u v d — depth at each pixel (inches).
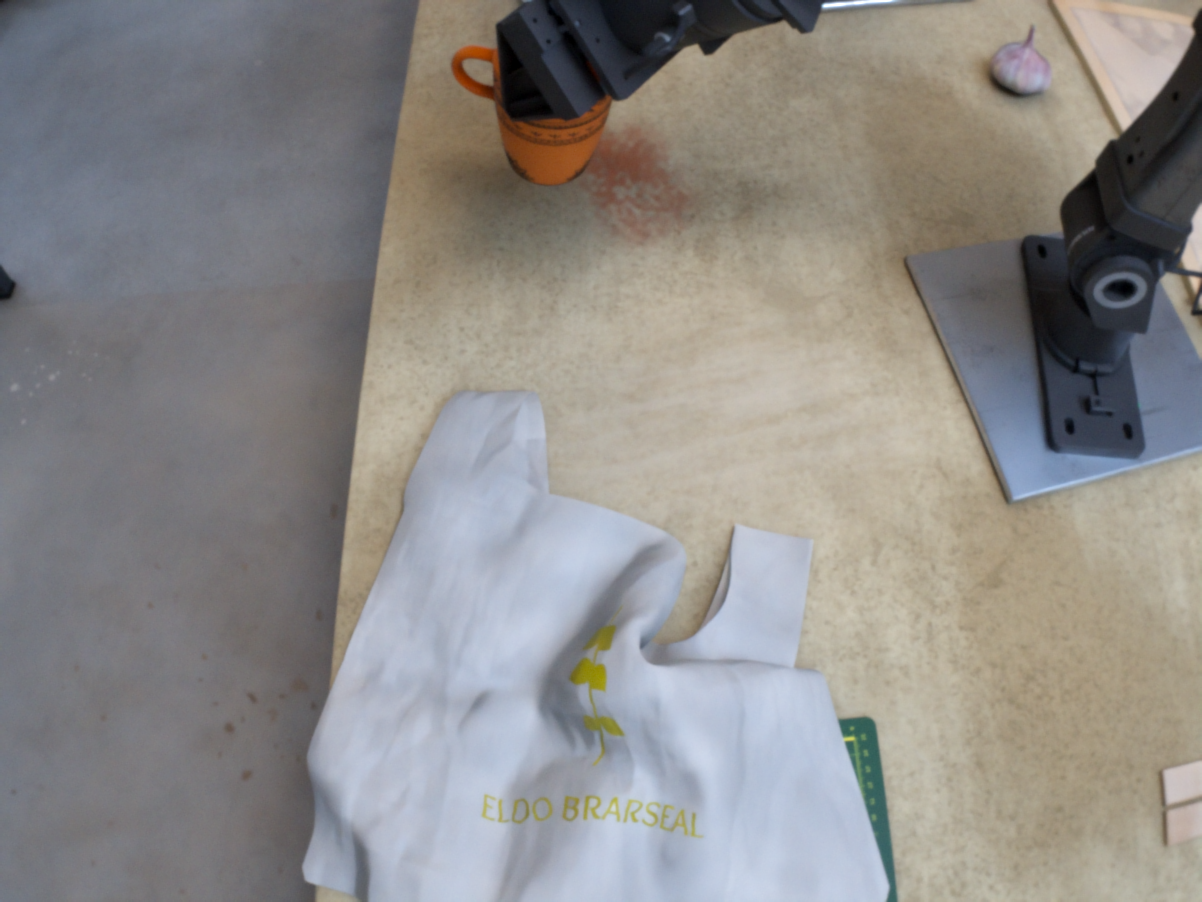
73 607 59.82
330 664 57.24
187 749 55.09
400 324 30.22
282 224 73.85
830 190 31.74
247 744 55.12
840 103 33.69
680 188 32.11
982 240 30.45
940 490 26.45
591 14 21.04
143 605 59.66
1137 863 21.00
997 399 27.24
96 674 57.57
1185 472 26.08
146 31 88.27
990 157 32.18
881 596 25.16
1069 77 34.13
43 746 55.37
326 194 74.99
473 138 33.83
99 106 83.31
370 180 75.33
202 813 53.20
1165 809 21.57
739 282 30.16
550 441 27.96
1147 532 25.32
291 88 81.52
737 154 32.71
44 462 65.22
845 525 26.17
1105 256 23.20
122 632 58.85
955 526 25.92
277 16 86.94
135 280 72.47
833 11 36.24
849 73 34.44
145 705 56.50
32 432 66.51
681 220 31.46
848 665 24.36
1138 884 20.71
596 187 32.35
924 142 32.62
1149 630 23.98
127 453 65.08
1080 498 26.00
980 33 35.43
